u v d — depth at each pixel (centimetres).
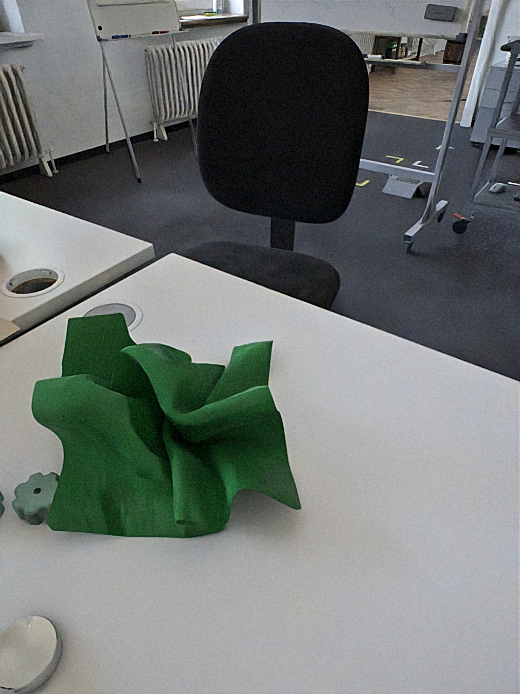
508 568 37.1
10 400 52.3
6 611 34.8
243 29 109.5
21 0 282.6
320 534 39.5
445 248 236.0
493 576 36.7
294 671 31.7
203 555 38.1
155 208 279.3
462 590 35.8
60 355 58.5
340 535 39.4
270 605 35.1
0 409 51.2
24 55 295.4
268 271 120.5
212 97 115.8
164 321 64.2
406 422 49.4
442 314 189.9
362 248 236.5
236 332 62.1
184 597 35.6
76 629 33.8
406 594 35.6
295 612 34.7
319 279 117.5
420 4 192.1
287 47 106.7
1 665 30.9
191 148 377.2
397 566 37.3
